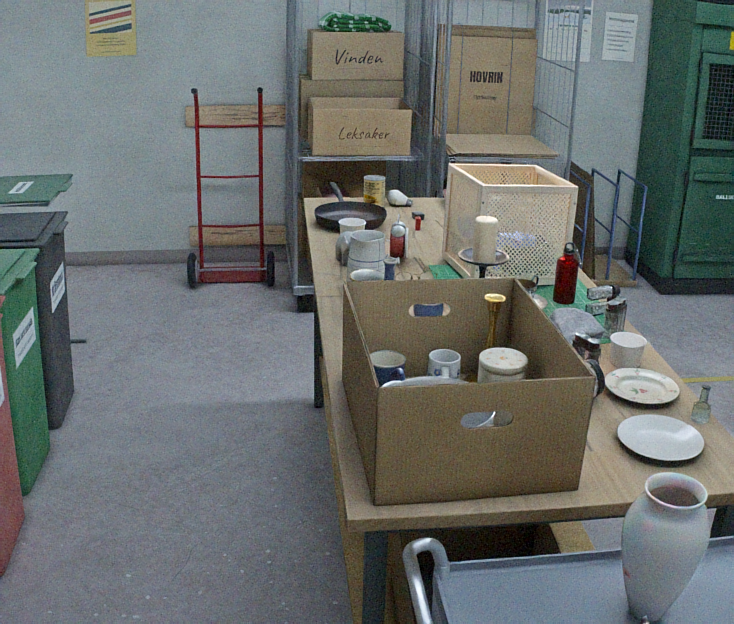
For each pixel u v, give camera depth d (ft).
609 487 5.278
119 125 16.188
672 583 4.131
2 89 15.581
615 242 18.420
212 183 16.885
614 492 5.227
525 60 15.751
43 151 16.179
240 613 8.243
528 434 5.005
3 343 8.951
